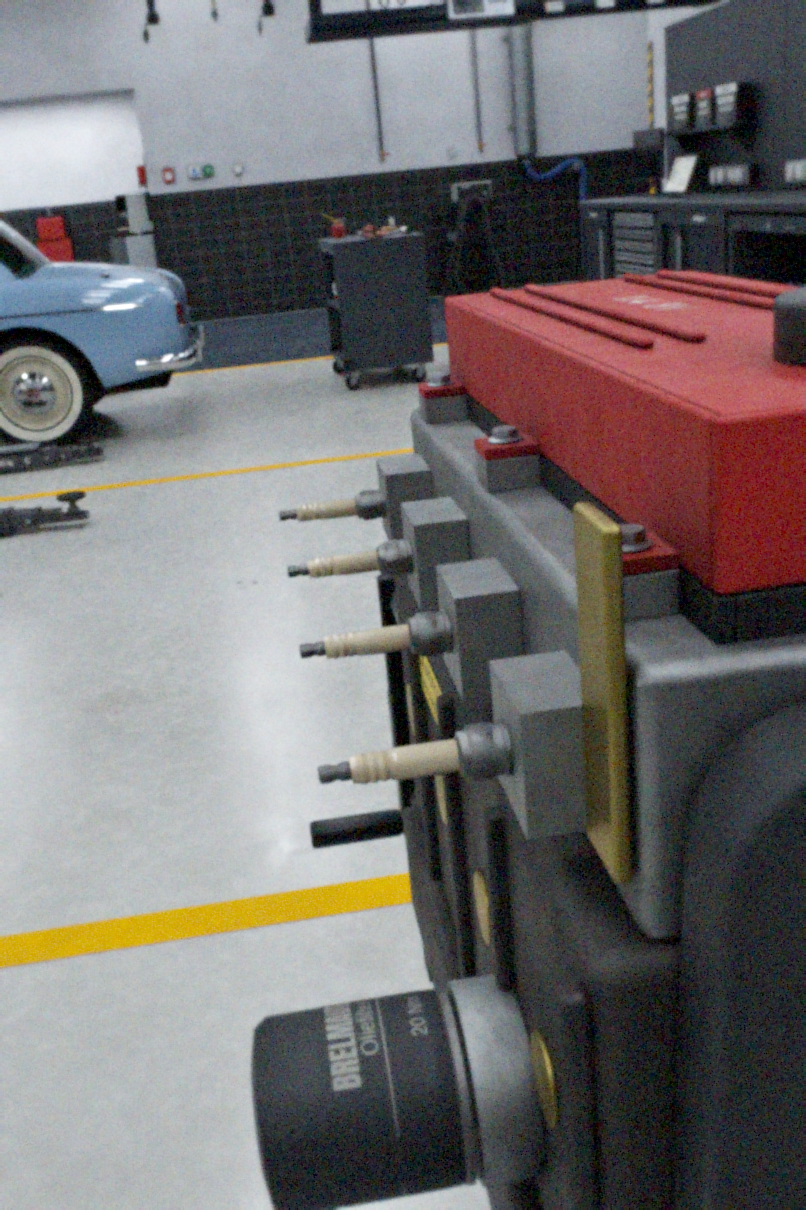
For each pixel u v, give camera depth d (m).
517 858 0.429
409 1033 0.460
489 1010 0.466
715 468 0.313
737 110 7.022
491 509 0.501
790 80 6.538
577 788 0.364
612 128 13.171
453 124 12.929
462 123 12.939
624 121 13.165
